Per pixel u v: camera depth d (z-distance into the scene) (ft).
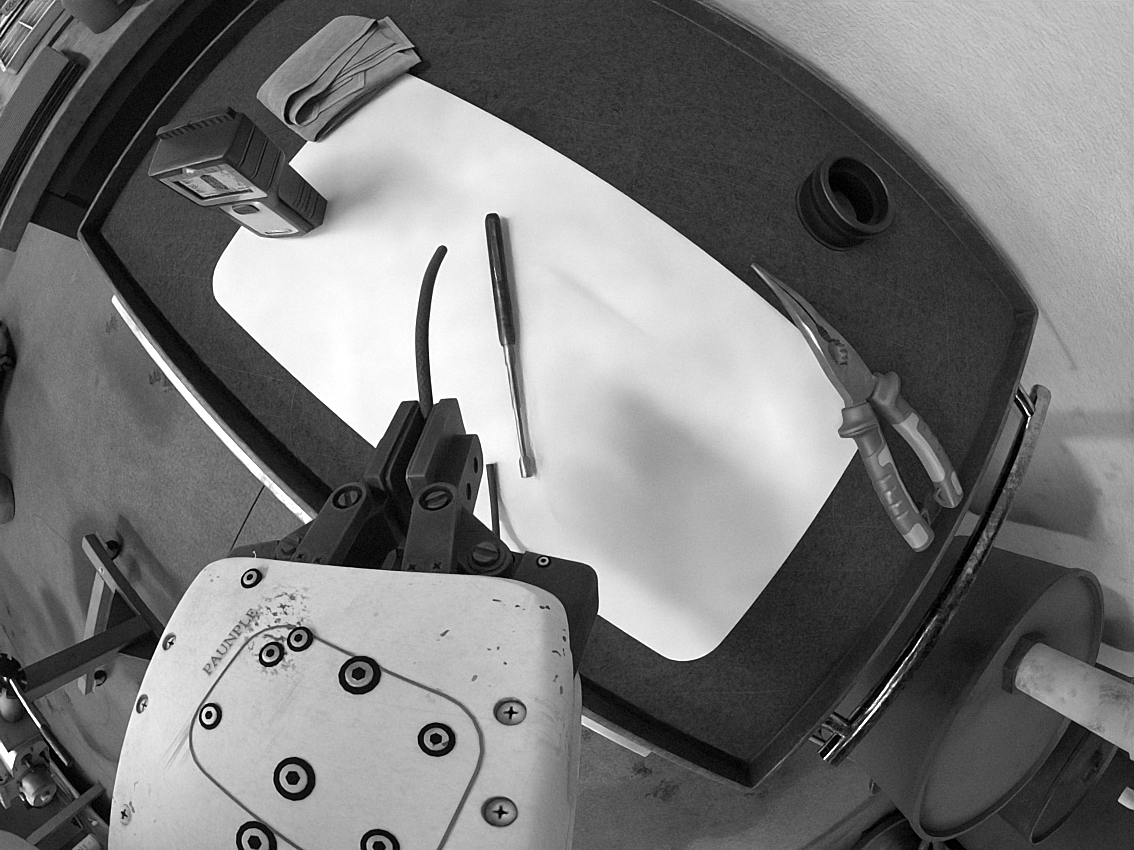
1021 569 1.152
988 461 0.890
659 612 0.954
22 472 3.580
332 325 0.956
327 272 0.956
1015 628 0.939
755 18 0.934
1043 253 0.816
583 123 0.975
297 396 0.970
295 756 0.191
